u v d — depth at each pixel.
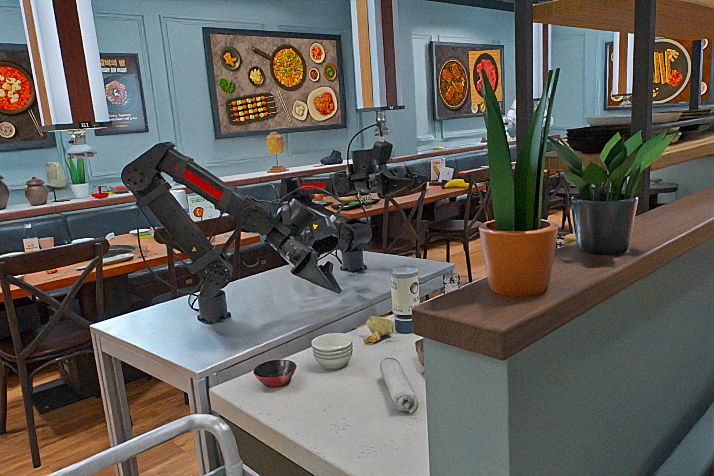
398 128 6.290
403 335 1.157
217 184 1.203
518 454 0.539
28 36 2.702
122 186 4.489
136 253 2.896
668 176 1.497
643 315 0.723
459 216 5.952
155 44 4.846
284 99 5.717
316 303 1.337
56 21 2.618
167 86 4.955
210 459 1.043
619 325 0.673
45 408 2.893
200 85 5.163
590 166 0.674
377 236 4.393
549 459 0.585
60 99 2.671
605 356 0.655
